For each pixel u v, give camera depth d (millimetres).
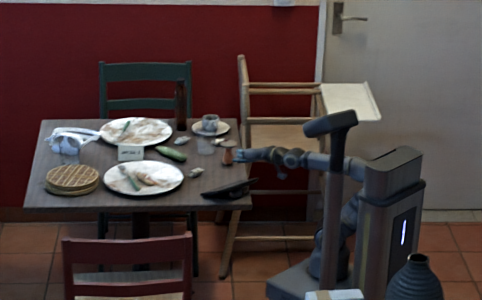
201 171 3929
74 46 4707
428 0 4796
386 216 3390
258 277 4689
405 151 3464
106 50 4721
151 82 4797
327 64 4912
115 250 3302
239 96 4845
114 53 4729
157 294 3413
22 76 4759
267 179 5039
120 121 4308
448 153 5141
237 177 3923
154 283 3392
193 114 4875
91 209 3708
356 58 4904
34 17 4641
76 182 3777
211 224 5106
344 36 4855
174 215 4759
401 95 4996
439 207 5271
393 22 4835
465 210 5287
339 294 2420
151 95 4825
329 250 3485
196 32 4701
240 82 4658
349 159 3631
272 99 4858
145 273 3849
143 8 4643
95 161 4018
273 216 5129
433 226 5135
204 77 4797
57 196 3762
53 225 5071
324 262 3512
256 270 4741
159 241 3311
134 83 4796
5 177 4977
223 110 4872
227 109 4871
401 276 2339
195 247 4615
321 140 4471
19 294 4536
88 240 3299
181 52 4739
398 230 3465
